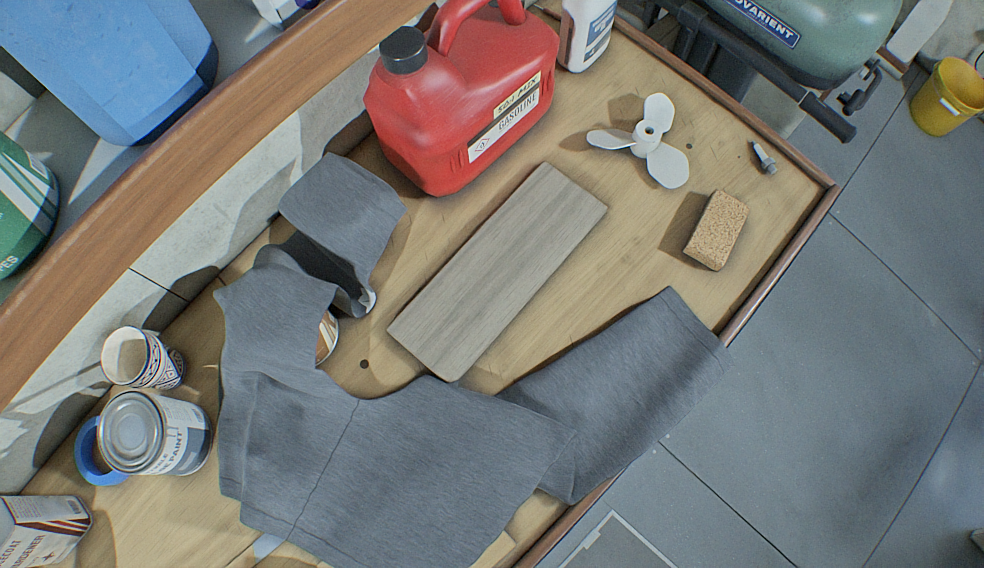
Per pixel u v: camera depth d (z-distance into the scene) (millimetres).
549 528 697
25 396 610
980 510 1506
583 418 728
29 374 340
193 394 751
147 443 613
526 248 784
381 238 712
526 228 793
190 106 369
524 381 741
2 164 296
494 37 711
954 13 1717
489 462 698
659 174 815
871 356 1673
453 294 767
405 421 732
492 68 688
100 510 702
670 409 716
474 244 787
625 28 900
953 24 1754
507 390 742
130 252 356
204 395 751
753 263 792
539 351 762
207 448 719
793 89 909
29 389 610
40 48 258
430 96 632
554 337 767
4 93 366
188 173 354
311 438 708
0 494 669
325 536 684
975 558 1460
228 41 399
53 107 390
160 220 361
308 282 662
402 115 659
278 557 688
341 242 692
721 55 1141
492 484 700
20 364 327
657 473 1594
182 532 695
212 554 687
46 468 718
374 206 699
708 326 767
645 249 800
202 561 684
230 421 735
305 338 642
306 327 644
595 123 861
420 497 695
